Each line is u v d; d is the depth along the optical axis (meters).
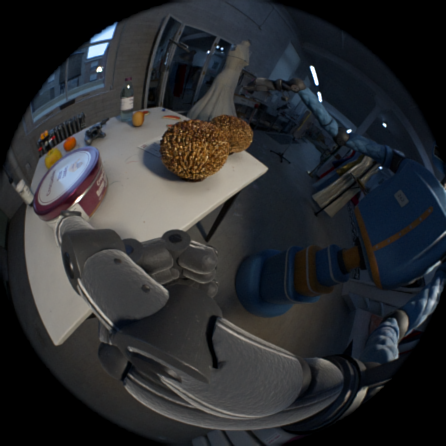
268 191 1.657
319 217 1.903
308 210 1.845
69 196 0.096
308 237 1.508
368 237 0.251
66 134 0.450
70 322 0.060
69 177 0.104
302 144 5.547
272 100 3.002
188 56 0.469
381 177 5.716
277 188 1.787
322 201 1.760
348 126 5.516
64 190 0.093
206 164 0.225
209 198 0.278
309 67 1.644
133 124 0.328
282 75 1.990
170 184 0.263
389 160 0.174
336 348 0.756
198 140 0.184
